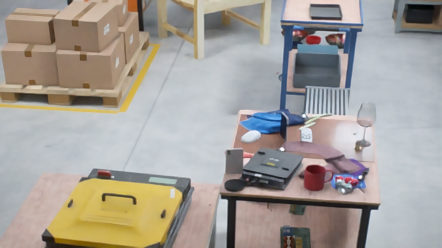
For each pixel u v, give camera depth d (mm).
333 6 5035
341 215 3757
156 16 7110
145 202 2809
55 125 5247
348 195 3184
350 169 3344
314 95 4672
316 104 4570
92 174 3052
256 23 6553
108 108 5473
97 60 5311
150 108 5476
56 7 7312
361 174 3323
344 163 3392
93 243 2635
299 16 4902
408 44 6542
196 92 5707
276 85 5819
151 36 6677
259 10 7263
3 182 4615
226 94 5680
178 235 2907
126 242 2627
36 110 5441
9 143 5028
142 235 2662
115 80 5493
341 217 3743
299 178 3297
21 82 5491
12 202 4429
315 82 5104
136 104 5530
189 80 5891
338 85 5100
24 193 4512
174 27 6463
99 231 2681
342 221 3713
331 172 3324
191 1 6142
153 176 3038
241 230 3646
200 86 5798
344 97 4650
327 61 5407
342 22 4761
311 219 3727
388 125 5268
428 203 4438
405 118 5359
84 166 4780
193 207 3070
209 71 6038
